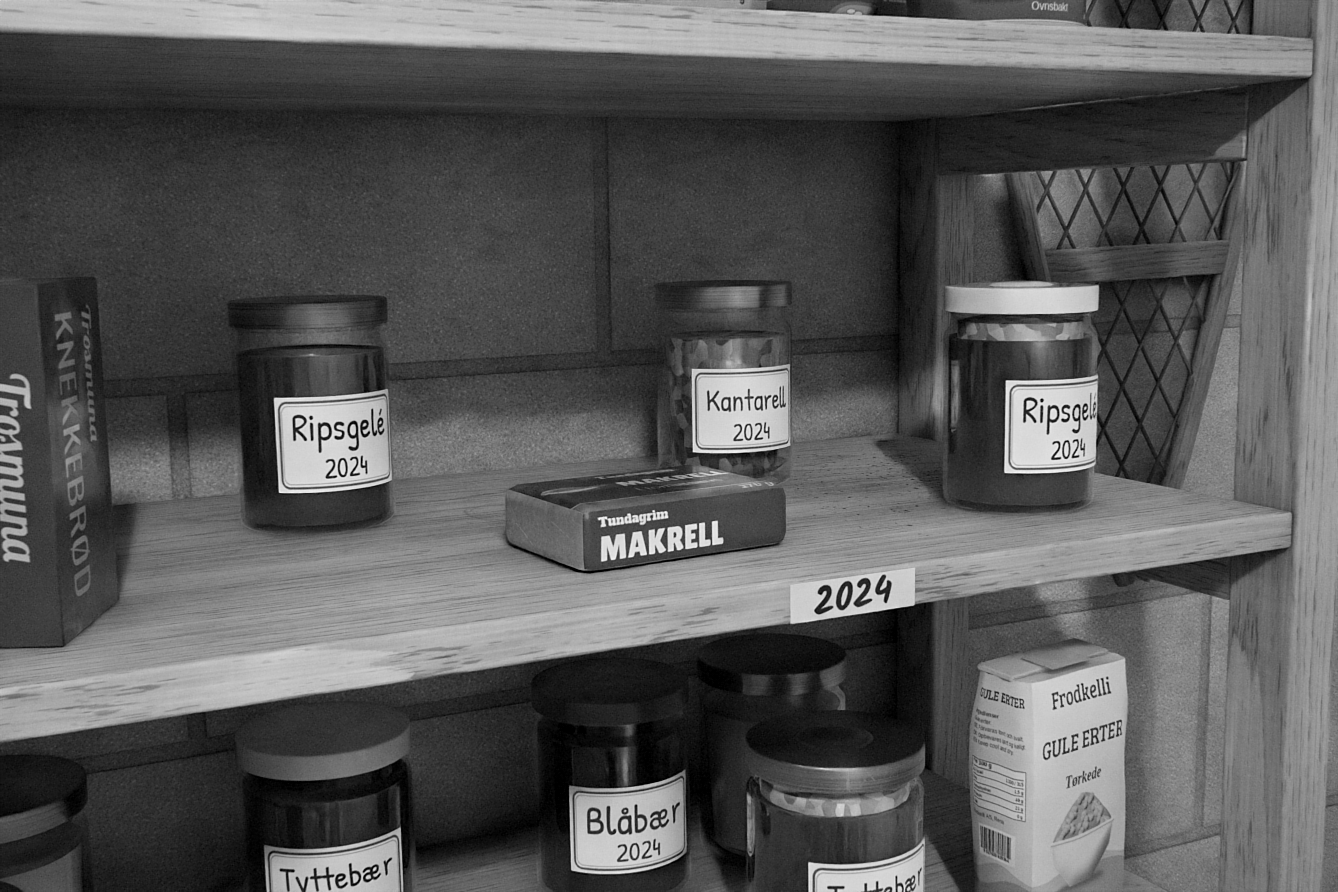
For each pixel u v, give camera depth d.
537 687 0.836
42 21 0.472
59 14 0.474
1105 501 0.777
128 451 0.817
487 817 0.938
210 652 0.529
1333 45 0.714
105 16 0.480
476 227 0.887
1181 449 1.125
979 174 0.978
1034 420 0.734
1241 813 0.791
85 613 0.561
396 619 0.569
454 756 0.923
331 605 0.592
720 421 0.814
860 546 0.681
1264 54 0.698
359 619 0.570
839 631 1.037
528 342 0.911
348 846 0.745
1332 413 0.745
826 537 0.701
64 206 0.788
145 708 0.512
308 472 0.716
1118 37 0.660
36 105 0.753
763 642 0.917
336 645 0.539
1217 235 1.125
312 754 0.737
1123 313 1.113
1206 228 1.138
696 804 0.975
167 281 0.815
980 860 0.796
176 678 0.516
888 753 0.725
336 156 0.846
